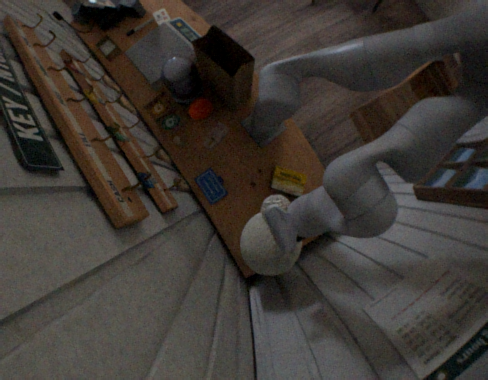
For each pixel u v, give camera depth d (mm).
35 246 150
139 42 702
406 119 139
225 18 1332
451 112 88
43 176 195
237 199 754
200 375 230
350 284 435
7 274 120
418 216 373
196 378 221
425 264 256
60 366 116
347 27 982
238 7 1270
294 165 668
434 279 213
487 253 117
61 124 243
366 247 489
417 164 135
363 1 812
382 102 775
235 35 1345
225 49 524
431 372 116
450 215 258
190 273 398
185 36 660
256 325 562
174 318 269
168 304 261
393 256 368
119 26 771
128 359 163
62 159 236
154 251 307
